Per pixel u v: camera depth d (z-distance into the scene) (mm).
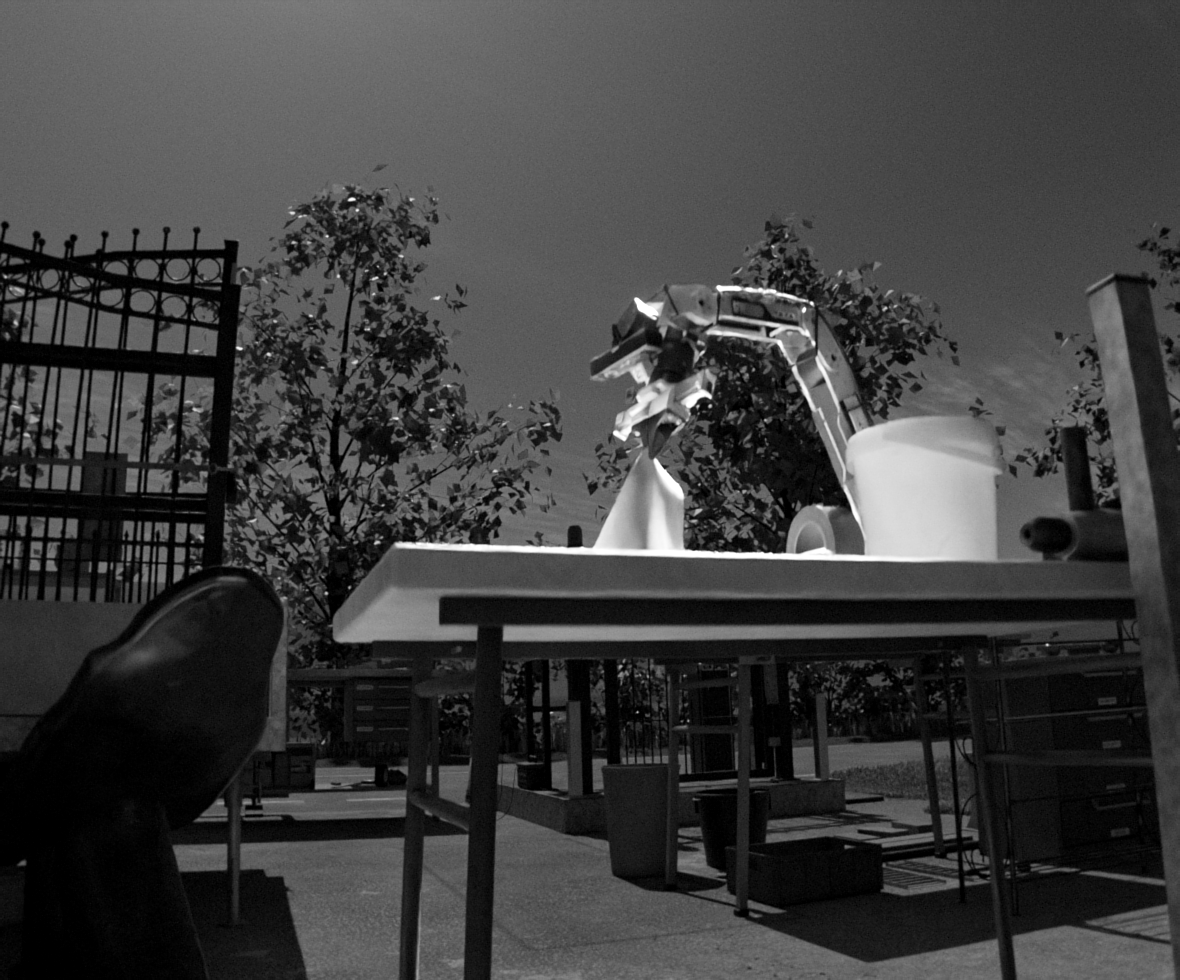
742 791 2815
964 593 1012
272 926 2682
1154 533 1011
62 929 1951
